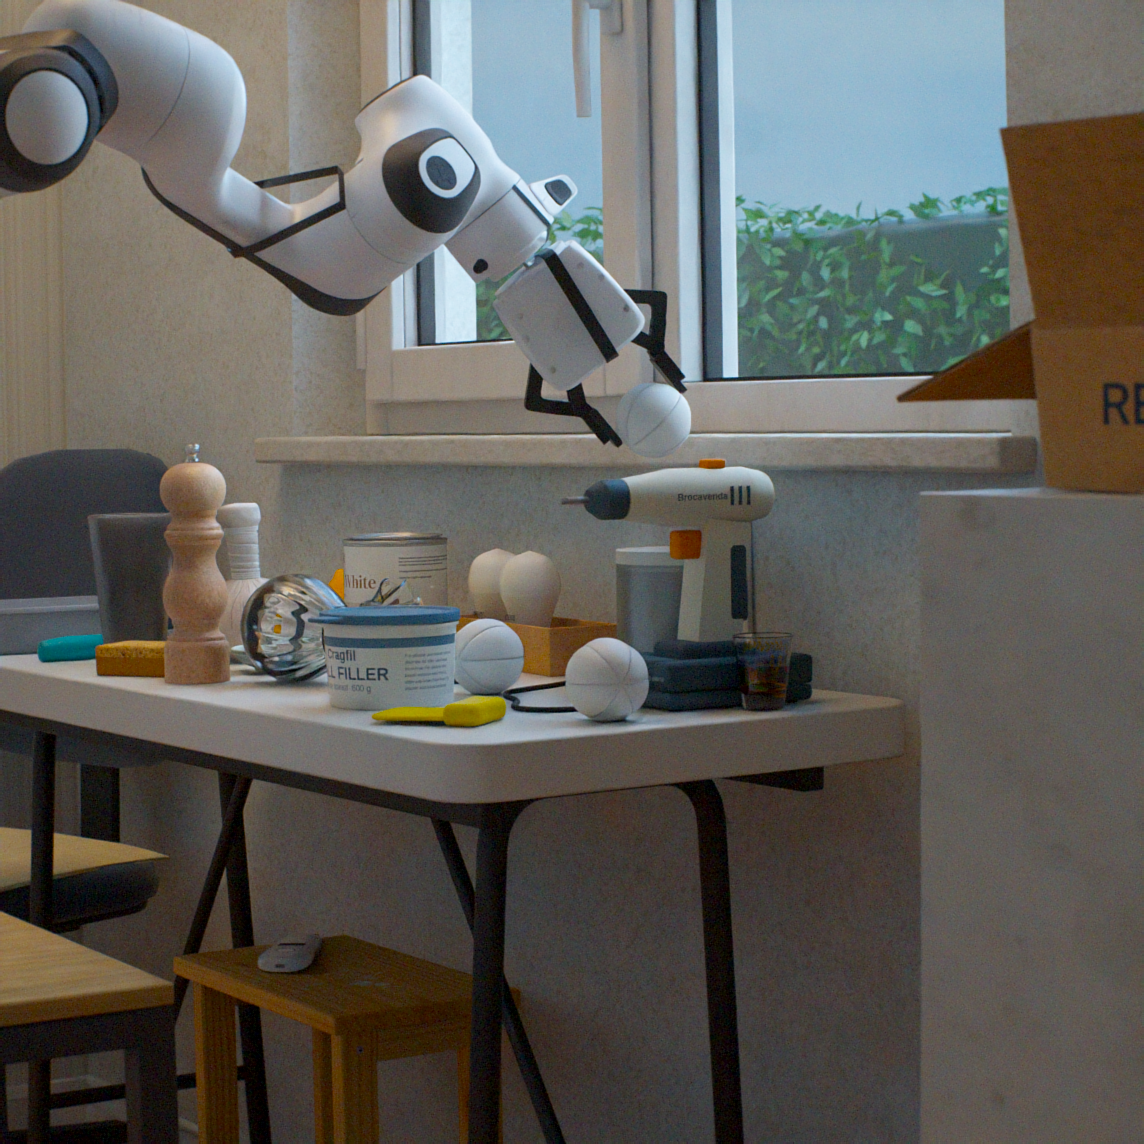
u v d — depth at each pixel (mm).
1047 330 1311
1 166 1936
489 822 2095
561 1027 2773
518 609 2608
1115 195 1251
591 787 2073
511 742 2032
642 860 2639
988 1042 1322
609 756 2081
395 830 3030
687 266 2707
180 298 3409
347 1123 2594
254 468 3265
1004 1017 1311
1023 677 1290
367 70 3141
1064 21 2103
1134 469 1274
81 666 2707
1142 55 2036
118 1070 3694
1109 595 1239
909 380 2424
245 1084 3098
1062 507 1262
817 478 2389
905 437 2232
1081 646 1256
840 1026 2400
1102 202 1259
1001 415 2327
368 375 3173
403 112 2278
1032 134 1279
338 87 3187
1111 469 1285
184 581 2499
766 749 2165
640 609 2369
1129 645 1230
